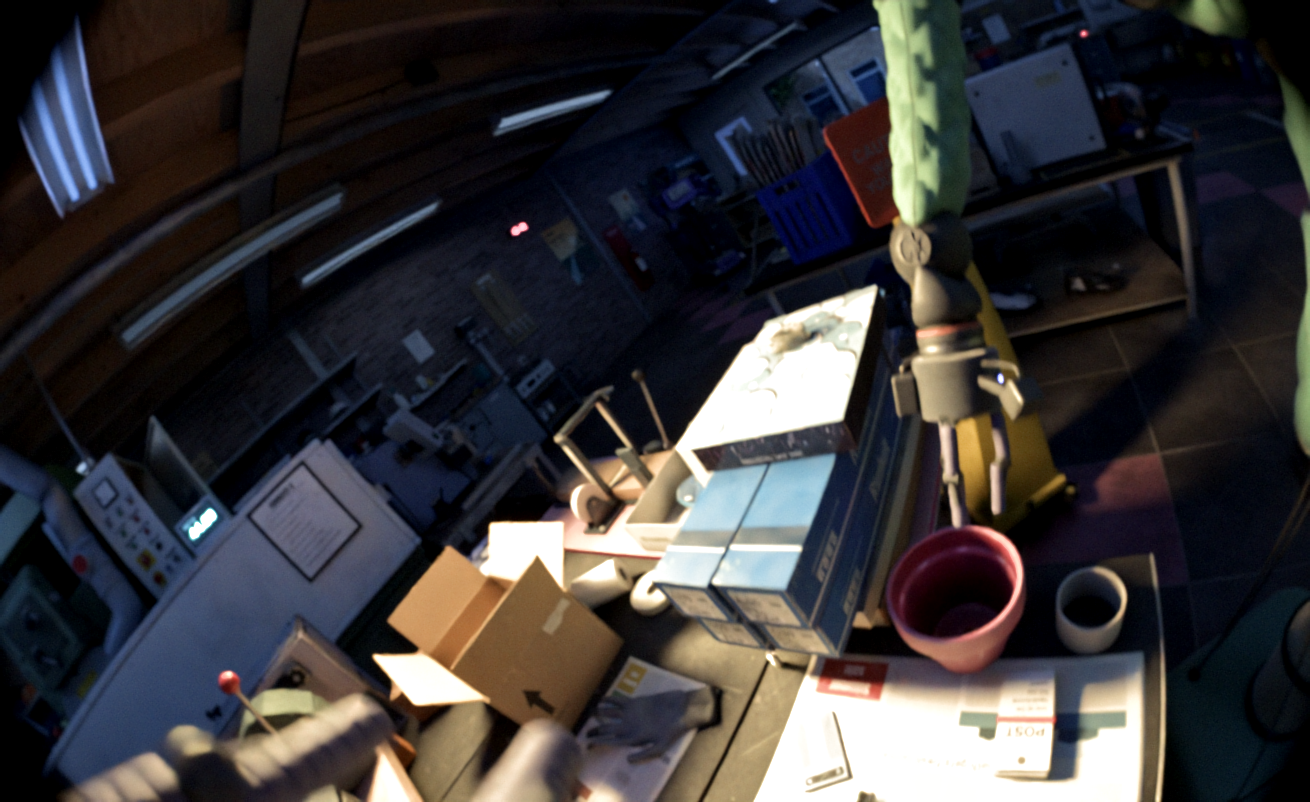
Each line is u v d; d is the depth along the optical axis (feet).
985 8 14.365
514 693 2.022
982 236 8.231
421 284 14.834
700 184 20.530
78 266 2.906
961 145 1.002
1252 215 3.793
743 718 1.784
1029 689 1.103
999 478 1.229
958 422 1.200
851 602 1.558
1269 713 0.931
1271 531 1.911
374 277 13.629
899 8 0.908
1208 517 2.527
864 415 1.662
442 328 15.240
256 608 3.958
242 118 3.777
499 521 9.484
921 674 1.469
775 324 2.540
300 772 0.188
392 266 14.111
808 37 19.922
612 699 2.127
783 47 20.814
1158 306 4.523
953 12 0.858
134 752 2.355
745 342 13.027
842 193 6.335
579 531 3.978
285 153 4.794
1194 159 5.862
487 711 2.645
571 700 2.234
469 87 7.104
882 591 1.712
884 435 2.003
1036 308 5.547
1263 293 3.090
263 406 10.753
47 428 3.982
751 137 5.971
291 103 5.005
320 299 12.136
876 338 1.960
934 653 1.214
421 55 6.478
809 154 5.711
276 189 6.346
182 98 2.724
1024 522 3.776
